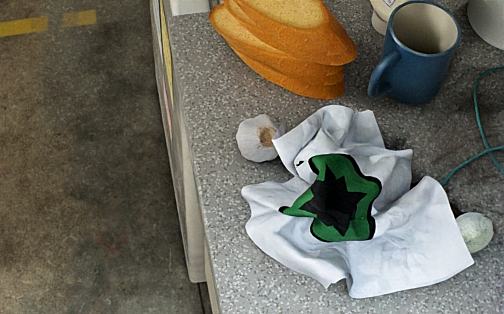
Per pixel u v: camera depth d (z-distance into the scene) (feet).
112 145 6.491
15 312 5.739
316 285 2.756
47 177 6.317
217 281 2.750
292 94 3.153
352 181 2.748
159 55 5.446
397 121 3.110
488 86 3.217
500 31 3.244
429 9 3.030
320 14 2.850
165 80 5.085
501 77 3.244
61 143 6.480
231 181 2.947
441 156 3.038
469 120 3.128
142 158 6.442
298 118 3.097
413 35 3.162
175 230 6.136
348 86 3.184
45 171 6.344
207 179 2.947
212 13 3.085
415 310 2.722
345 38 2.866
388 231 2.853
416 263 2.764
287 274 2.772
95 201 6.230
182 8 3.617
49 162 6.387
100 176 6.343
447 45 3.067
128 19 7.158
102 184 6.308
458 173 3.004
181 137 4.238
